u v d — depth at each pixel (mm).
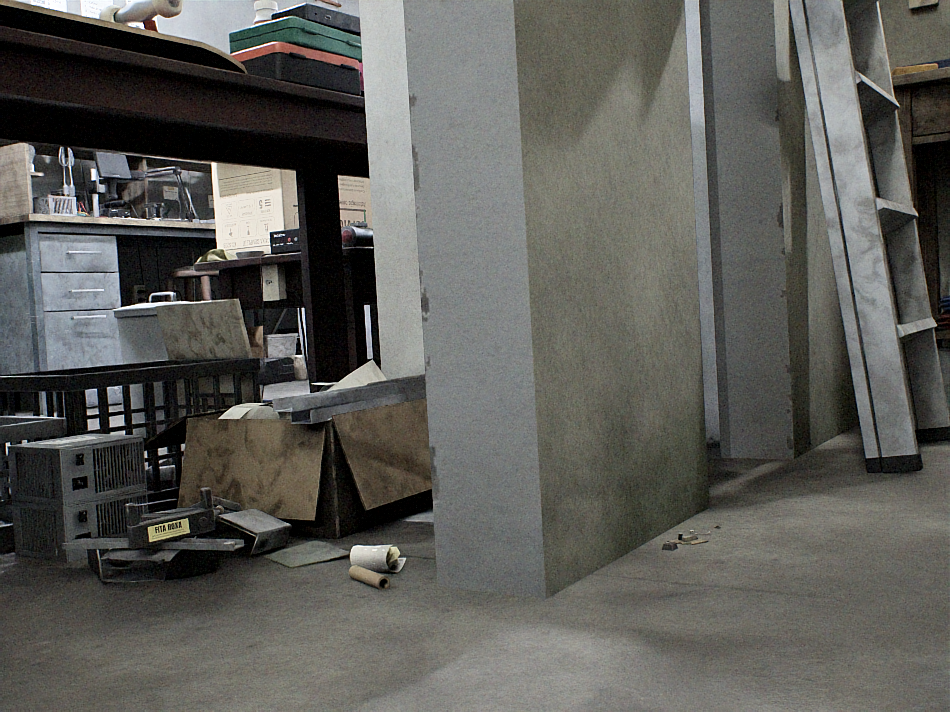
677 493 1573
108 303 4752
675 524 1563
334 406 1617
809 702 866
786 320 2106
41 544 1590
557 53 1278
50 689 1004
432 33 1250
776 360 2122
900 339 1966
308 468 1598
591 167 1350
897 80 2523
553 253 1255
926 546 1357
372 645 1082
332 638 1113
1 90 1615
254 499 1642
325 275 2714
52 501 1565
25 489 1605
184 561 1415
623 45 1448
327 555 1475
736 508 1666
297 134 2132
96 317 4643
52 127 2121
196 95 1923
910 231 2216
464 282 1248
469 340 1250
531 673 972
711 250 2180
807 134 2275
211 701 948
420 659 1029
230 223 3533
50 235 4506
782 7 2134
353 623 1163
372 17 2095
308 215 2669
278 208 3395
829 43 1900
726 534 1490
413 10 1262
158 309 2279
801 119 2236
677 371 1586
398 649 1064
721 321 2179
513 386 1221
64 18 1685
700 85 2304
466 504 1267
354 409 1662
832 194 1917
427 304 1279
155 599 1314
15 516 1627
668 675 947
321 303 2700
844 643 1005
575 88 1317
